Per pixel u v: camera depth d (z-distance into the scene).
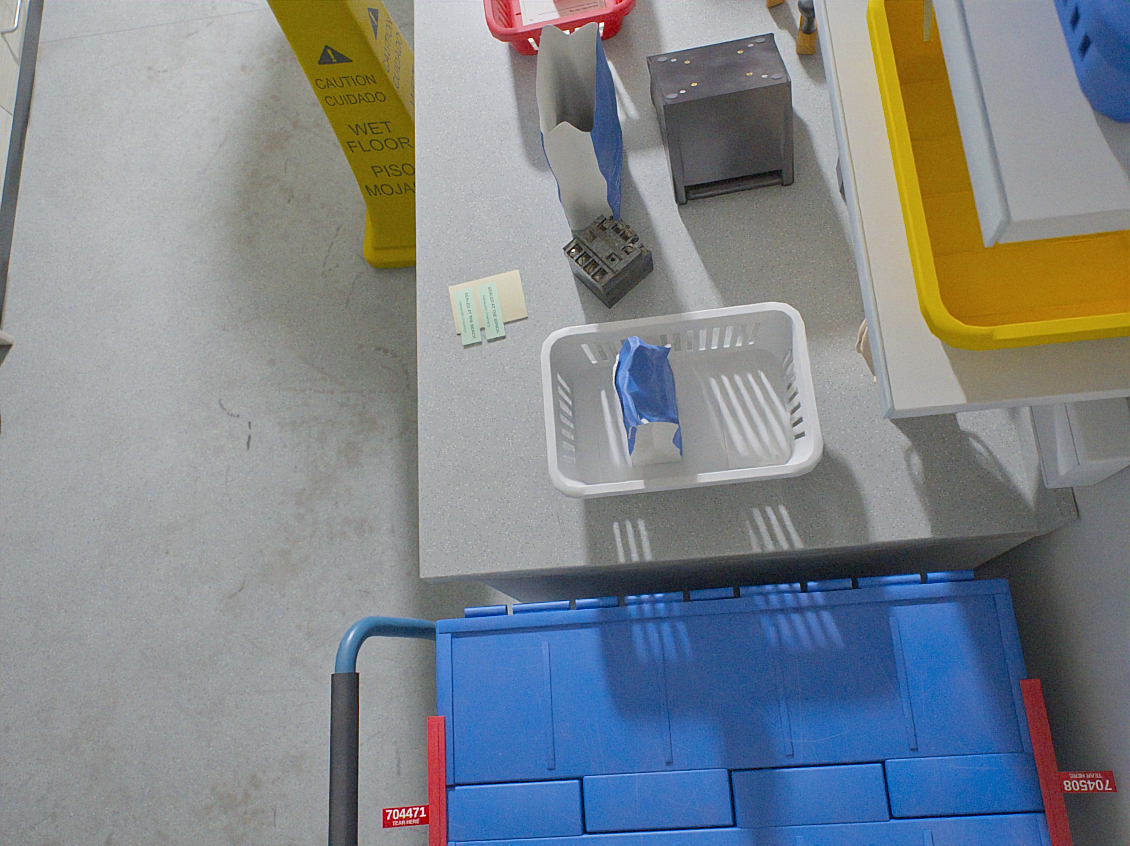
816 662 0.959
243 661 1.964
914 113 0.688
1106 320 0.551
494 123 1.184
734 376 1.043
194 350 2.196
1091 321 0.552
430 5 1.252
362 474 2.050
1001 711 0.923
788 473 0.931
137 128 2.408
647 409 0.904
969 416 0.997
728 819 0.927
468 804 0.964
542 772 0.964
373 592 1.970
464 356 1.096
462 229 1.146
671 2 1.201
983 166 0.397
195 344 2.201
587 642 0.996
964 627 0.950
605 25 1.160
